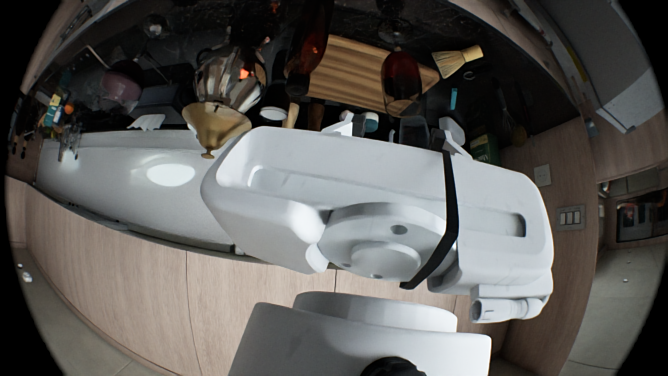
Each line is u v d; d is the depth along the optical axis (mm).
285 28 345
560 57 761
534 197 89
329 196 94
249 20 311
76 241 314
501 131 662
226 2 252
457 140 673
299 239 76
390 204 71
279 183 99
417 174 100
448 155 109
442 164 106
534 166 624
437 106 597
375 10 293
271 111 521
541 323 419
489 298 70
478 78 422
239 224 82
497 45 295
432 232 67
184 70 433
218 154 684
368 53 397
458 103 556
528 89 387
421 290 534
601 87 254
